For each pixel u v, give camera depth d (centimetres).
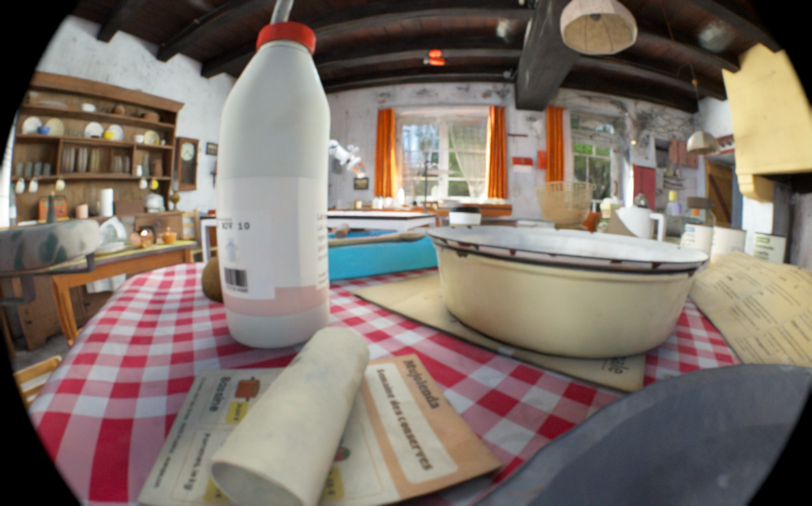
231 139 15.1
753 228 163.1
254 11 154.9
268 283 16.7
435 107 338.9
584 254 34.7
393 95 347.9
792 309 9.7
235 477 6.1
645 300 13.5
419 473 8.4
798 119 60.3
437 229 32.0
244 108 14.6
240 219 15.7
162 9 119.3
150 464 5.7
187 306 22.9
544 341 16.5
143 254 88.3
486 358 17.8
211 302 25.0
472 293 20.1
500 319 18.4
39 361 57.7
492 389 14.2
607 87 268.7
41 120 68.9
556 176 318.9
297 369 10.3
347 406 10.0
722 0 62.2
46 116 72.8
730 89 137.7
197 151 253.2
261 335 17.0
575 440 6.6
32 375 35.6
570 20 83.2
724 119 187.6
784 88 64.9
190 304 23.5
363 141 365.7
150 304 20.8
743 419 5.5
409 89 342.4
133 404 8.3
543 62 192.3
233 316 17.1
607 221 98.5
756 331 12.6
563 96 301.1
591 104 293.6
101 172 136.9
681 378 8.1
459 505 7.0
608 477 5.8
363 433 10.6
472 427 11.3
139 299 20.7
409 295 30.6
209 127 273.9
